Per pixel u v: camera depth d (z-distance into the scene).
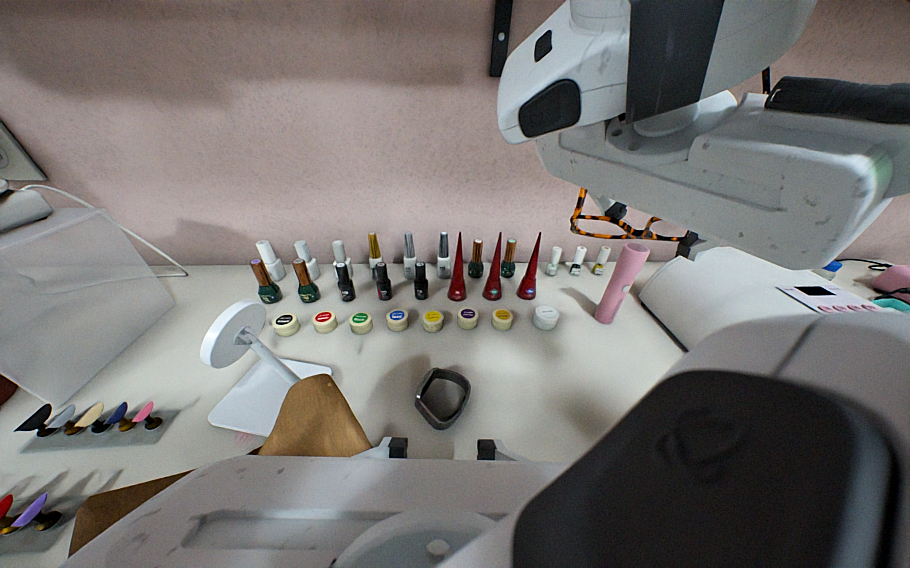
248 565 0.069
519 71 0.153
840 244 0.131
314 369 0.331
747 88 0.406
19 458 0.252
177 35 0.331
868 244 0.595
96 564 0.068
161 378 0.322
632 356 0.372
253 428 0.274
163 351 0.352
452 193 0.467
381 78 0.369
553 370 0.349
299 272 0.405
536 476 0.114
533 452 0.271
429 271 0.519
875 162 0.108
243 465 0.115
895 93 0.098
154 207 0.447
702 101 0.161
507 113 0.148
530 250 0.545
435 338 0.385
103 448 0.261
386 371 0.340
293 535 0.082
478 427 0.289
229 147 0.404
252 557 0.071
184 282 0.467
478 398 0.315
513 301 0.456
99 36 0.327
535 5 0.338
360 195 0.458
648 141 0.165
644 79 0.115
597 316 0.423
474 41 0.353
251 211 0.462
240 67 0.353
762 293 0.334
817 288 0.335
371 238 0.450
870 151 0.109
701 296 0.370
